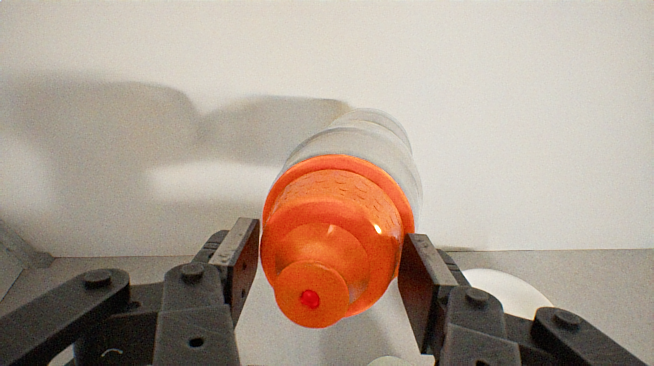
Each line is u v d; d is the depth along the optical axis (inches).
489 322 3.10
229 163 16.90
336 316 4.12
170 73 13.72
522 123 15.21
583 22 12.30
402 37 12.70
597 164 16.79
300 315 4.16
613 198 18.39
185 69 13.60
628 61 13.26
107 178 17.64
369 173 5.50
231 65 13.48
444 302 3.69
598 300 19.25
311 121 15.21
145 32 12.64
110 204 18.97
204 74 13.74
